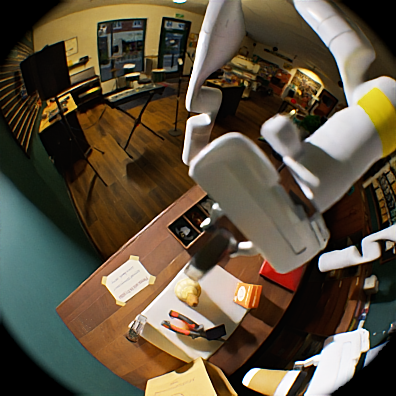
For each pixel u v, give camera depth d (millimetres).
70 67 1199
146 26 1608
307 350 377
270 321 311
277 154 749
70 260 522
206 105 346
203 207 497
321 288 863
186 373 151
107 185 1450
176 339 254
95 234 1149
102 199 1356
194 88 289
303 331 595
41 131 739
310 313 719
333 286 730
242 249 178
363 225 783
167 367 178
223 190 144
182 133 2146
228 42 151
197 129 424
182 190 1617
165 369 171
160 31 1966
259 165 112
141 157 1757
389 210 553
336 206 1539
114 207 1346
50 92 396
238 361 213
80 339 144
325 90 3995
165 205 1484
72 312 198
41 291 164
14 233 166
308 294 966
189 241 427
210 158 134
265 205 134
